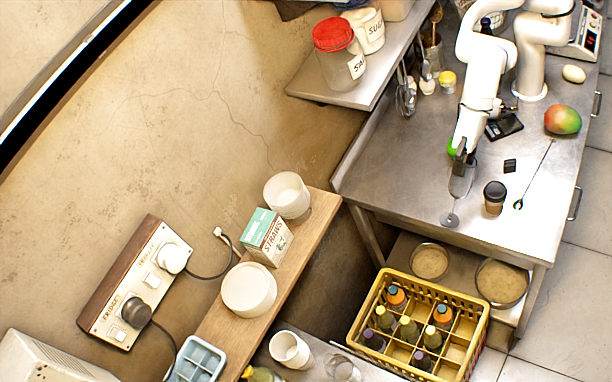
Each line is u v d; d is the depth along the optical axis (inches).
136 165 31.45
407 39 41.62
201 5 32.04
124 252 31.99
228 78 36.71
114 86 28.10
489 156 52.67
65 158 26.52
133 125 30.29
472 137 38.22
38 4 22.05
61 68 24.10
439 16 58.85
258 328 39.21
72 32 24.42
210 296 42.41
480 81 35.64
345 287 68.76
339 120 53.60
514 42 60.25
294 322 58.08
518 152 51.60
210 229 39.99
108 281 30.95
